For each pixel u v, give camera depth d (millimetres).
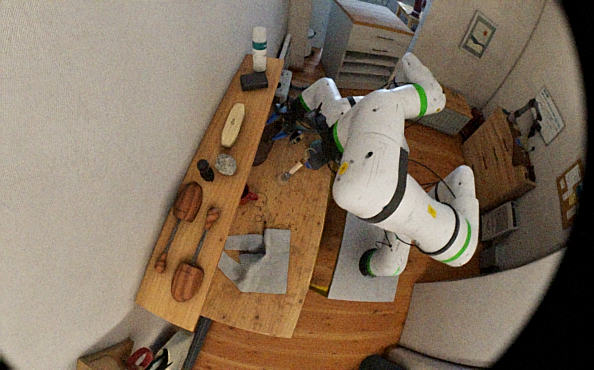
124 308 315
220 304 646
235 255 774
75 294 186
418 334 641
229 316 614
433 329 547
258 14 912
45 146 163
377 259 656
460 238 236
